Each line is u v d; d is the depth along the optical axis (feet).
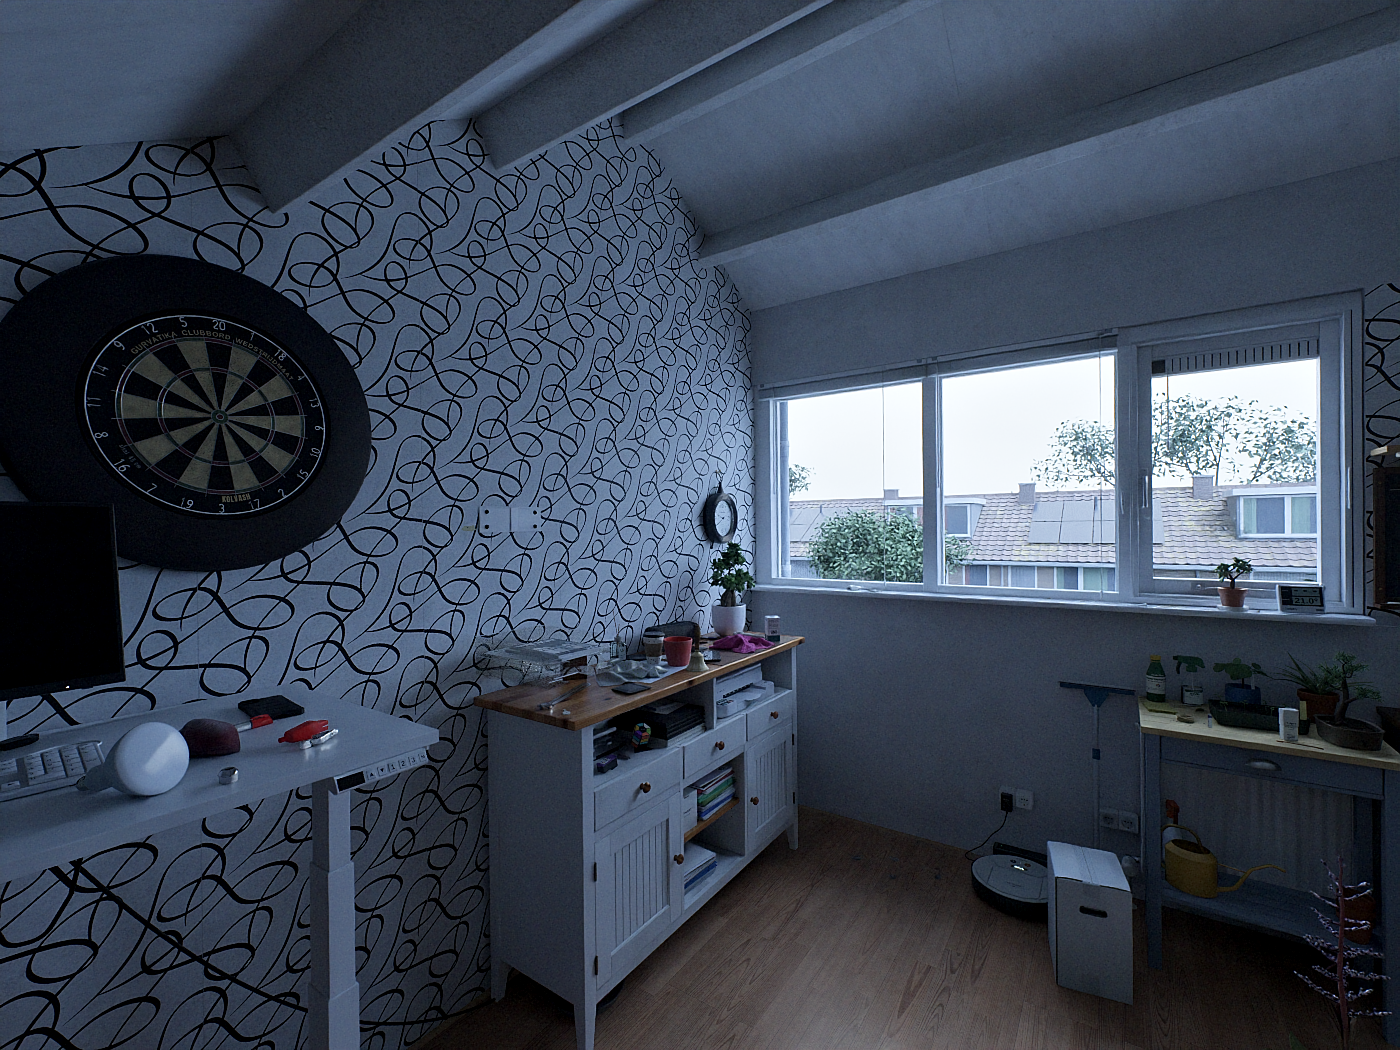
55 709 3.826
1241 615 7.075
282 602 4.865
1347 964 3.993
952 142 7.659
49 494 3.716
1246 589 7.124
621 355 8.201
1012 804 8.519
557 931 5.763
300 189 4.521
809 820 10.022
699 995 6.316
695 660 7.169
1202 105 6.199
